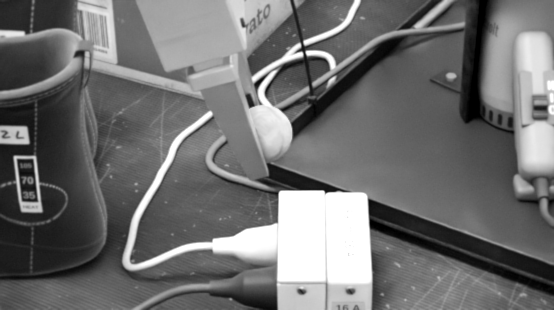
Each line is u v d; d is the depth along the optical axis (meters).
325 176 1.297
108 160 1.349
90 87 1.451
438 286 1.199
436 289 1.196
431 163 1.311
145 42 1.424
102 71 1.471
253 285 1.134
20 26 1.231
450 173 1.299
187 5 0.818
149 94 1.439
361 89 1.412
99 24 1.439
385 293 1.193
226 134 0.887
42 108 1.107
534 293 1.190
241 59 0.921
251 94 0.937
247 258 1.181
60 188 1.156
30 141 1.126
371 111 1.381
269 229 1.182
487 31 1.312
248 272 1.143
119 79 1.463
